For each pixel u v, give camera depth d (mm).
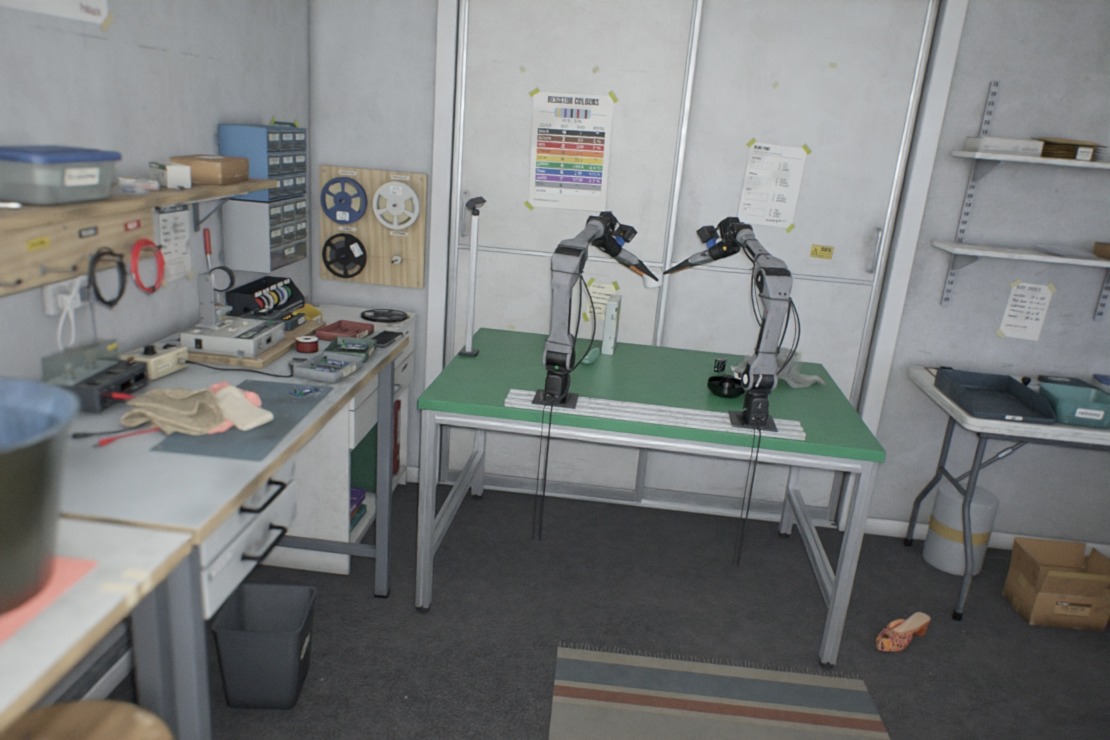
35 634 975
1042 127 2852
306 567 2749
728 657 2473
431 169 3089
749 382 2246
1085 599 2746
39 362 1744
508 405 2330
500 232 3158
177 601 1318
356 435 2617
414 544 2969
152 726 1192
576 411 2315
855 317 3165
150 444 1524
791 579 2945
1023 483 3235
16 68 1594
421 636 2451
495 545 3009
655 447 2313
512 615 2592
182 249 2265
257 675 2061
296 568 2753
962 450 3219
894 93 2920
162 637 1229
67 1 1715
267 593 2213
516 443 3410
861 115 2951
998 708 2344
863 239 3077
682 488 3442
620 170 3048
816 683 2381
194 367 1973
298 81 2931
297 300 2842
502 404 2349
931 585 2983
